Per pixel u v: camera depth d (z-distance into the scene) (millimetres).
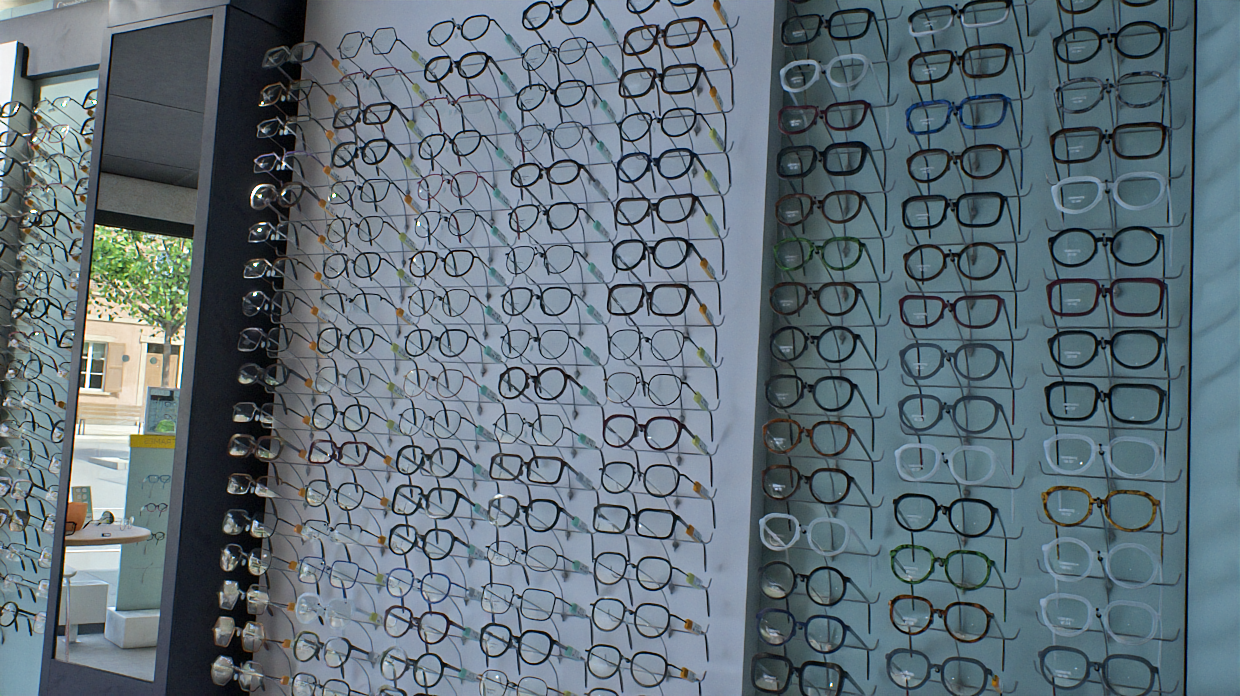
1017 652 1479
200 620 2017
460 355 1909
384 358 1990
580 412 1781
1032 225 1524
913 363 1447
